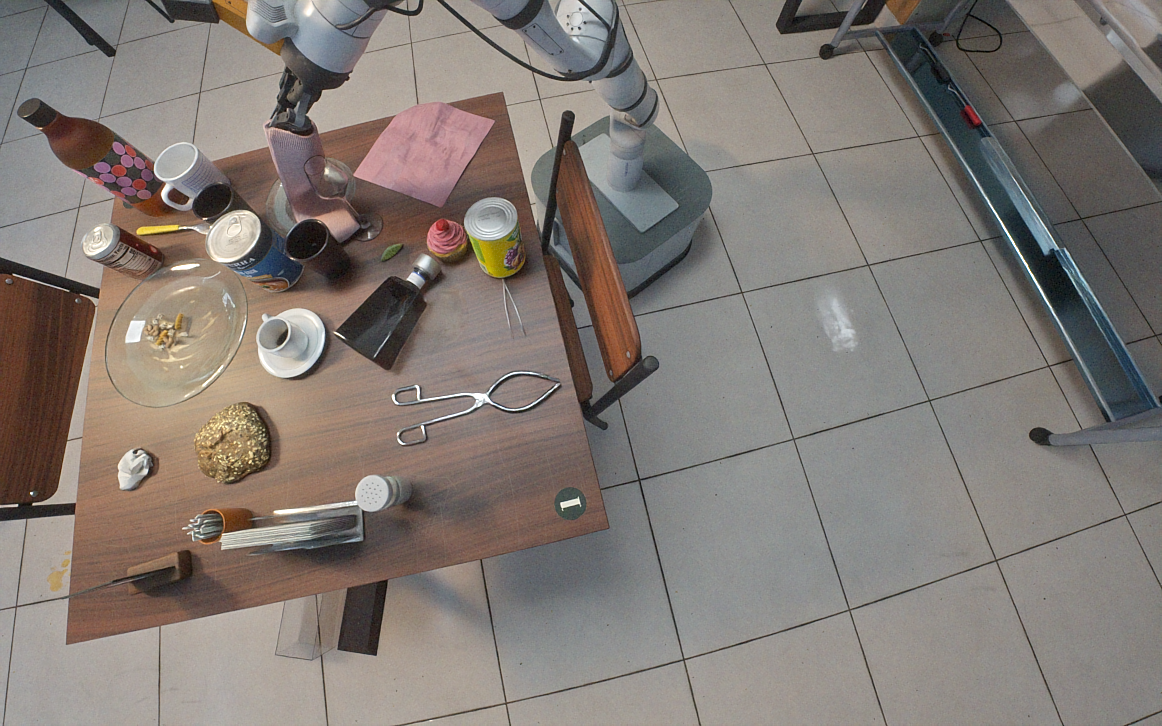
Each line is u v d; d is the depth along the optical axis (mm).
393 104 1766
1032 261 1377
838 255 1509
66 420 705
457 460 596
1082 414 1313
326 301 674
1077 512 1220
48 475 667
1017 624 1132
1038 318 1421
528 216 713
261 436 592
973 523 1221
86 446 607
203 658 1147
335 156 764
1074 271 1357
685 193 1248
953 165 1629
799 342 1412
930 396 1345
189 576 547
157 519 574
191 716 1101
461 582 1210
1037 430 1271
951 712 1071
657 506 1266
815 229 1543
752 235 1538
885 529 1225
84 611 536
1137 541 1187
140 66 1903
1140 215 1549
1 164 1742
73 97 1856
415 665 1142
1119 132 920
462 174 743
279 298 678
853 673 1111
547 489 582
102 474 594
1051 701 1069
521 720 1097
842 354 1396
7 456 621
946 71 1625
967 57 1819
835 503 1253
